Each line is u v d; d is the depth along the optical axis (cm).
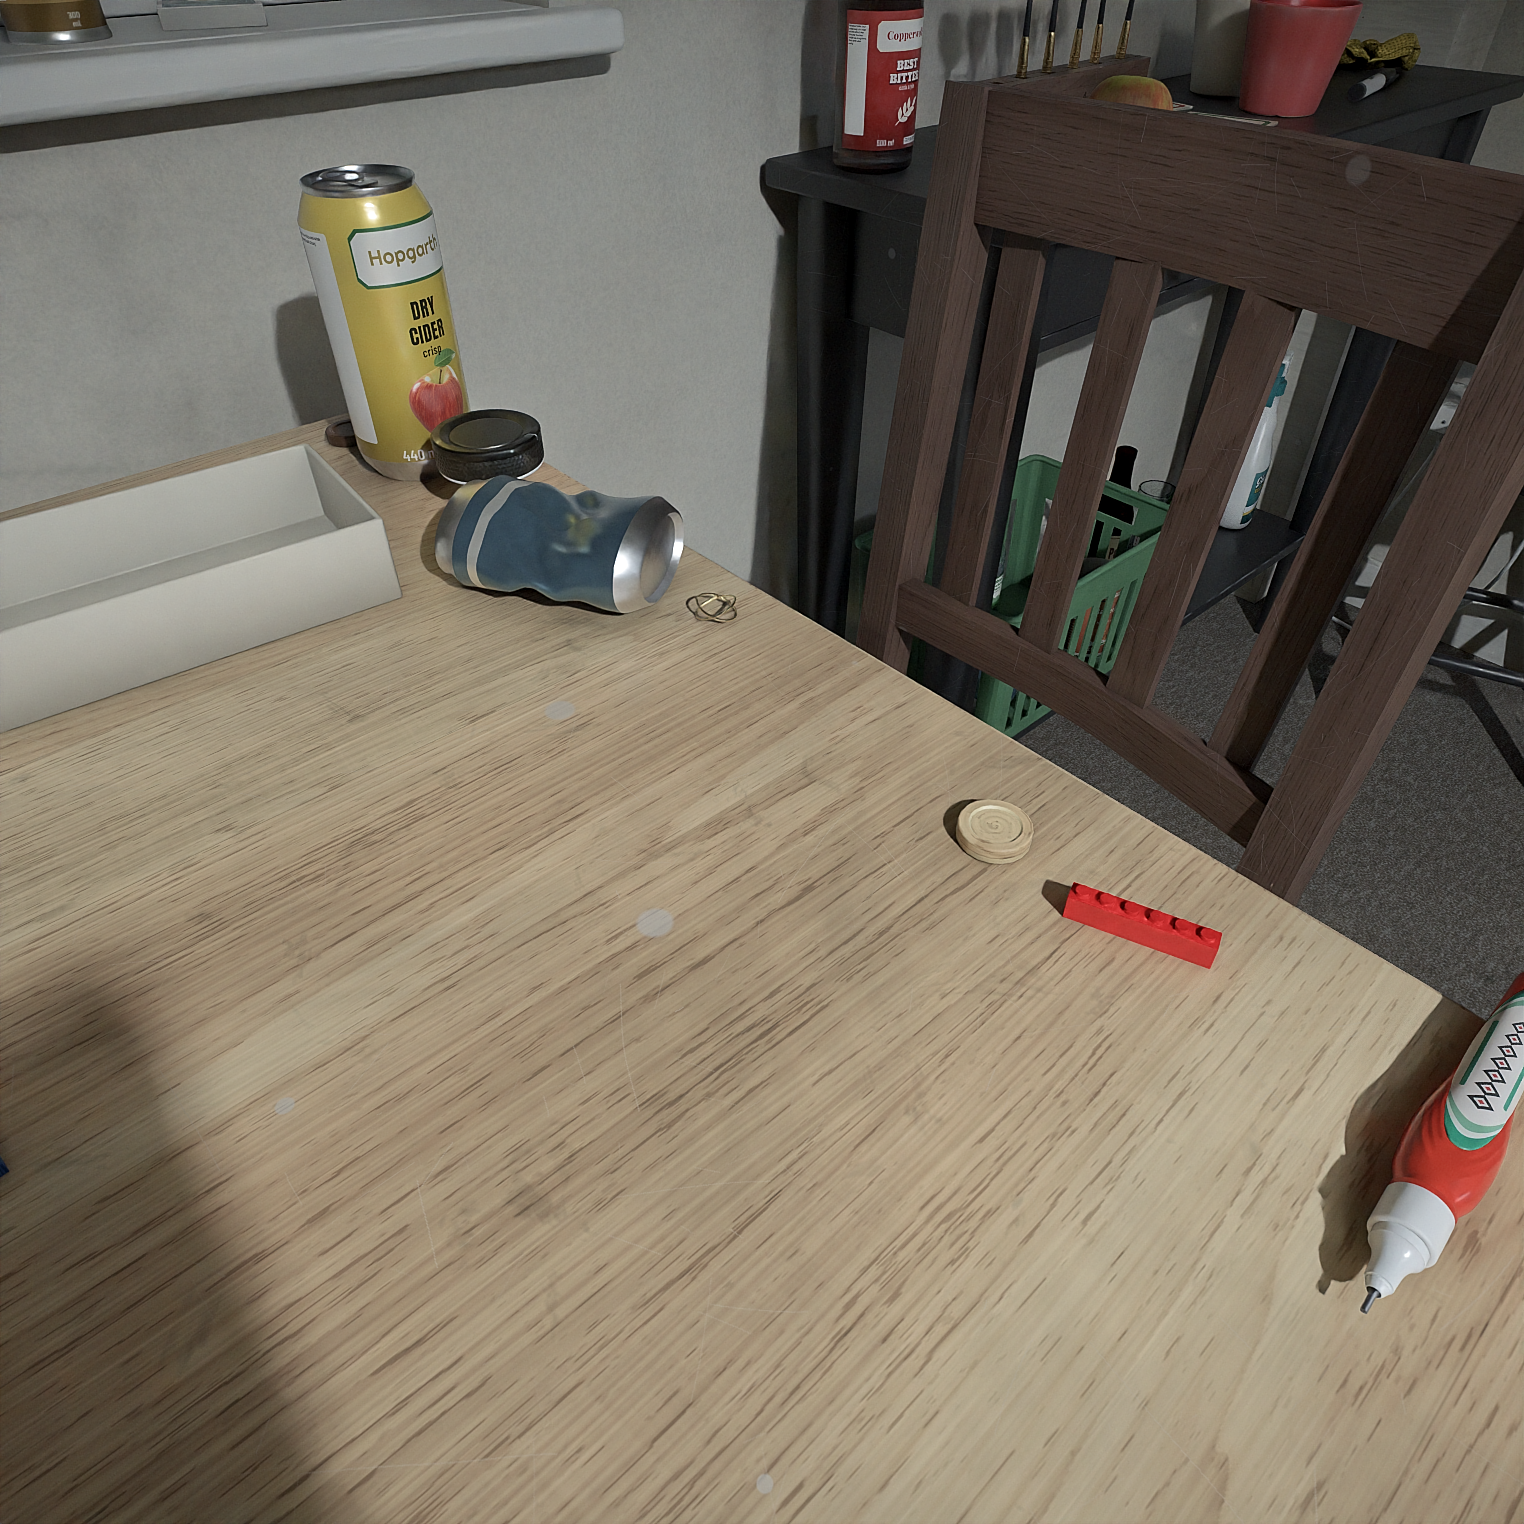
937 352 75.0
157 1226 27.4
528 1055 31.2
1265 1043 31.5
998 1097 30.1
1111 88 88.0
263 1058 31.2
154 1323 25.5
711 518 115.2
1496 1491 22.9
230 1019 32.2
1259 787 67.4
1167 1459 23.3
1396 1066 30.8
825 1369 24.7
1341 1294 26.0
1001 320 72.9
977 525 80.3
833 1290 26.1
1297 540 167.1
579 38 76.2
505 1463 23.3
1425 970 127.5
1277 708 65.7
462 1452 23.5
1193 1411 24.0
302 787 40.2
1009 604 152.5
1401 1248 25.5
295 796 39.8
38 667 42.2
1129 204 62.7
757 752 41.7
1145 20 123.3
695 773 40.8
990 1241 27.0
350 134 73.3
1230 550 164.7
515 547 48.1
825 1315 25.6
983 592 106.1
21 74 57.2
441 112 76.6
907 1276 26.3
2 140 61.3
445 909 35.5
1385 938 131.3
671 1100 30.1
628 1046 31.4
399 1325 25.5
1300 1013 32.3
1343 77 128.9
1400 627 56.1
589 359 95.1
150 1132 29.4
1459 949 130.0
